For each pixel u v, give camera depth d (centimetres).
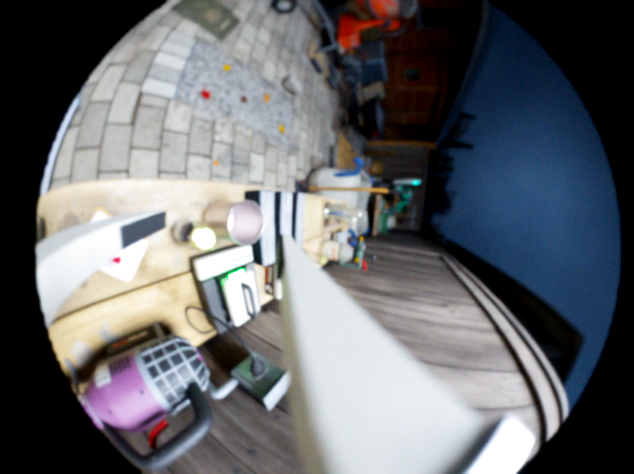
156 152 48.7
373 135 374.4
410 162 376.8
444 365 35.2
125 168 36.8
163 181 23.0
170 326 27.0
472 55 163.5
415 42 218.3
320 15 102.0
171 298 27.7
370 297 76.0
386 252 164.4
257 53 72.6
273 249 50.1
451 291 81.1
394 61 294.3
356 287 85.9
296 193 57.5
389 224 300.1
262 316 56.4
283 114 121.2
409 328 53.5
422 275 105.5
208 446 12.4
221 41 45.2
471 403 21.3
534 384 15.1
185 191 28.2
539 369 18.1
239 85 74.3
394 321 58.0
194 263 29.6
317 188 162.5
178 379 14.9
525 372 21.5
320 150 196.8
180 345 19.0
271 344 43.8
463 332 47.5
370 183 214.0
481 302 64.4
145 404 8.3
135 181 17.6
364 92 306.4
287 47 92.4
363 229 229.4
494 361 30.9
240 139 92.8
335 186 165.4
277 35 76.3
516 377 21.8
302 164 167.8
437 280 97.2
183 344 19.7
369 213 306.9
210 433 15.4
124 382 7.7
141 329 20.1
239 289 35.8
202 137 68.9
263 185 124.8
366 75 256.9
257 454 14.3
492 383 24.1
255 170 113.0
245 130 93.9
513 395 17.2
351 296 76.4
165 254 26.1
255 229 37.7
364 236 255.4
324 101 178.2
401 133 835.4
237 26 45.2
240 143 93.9
